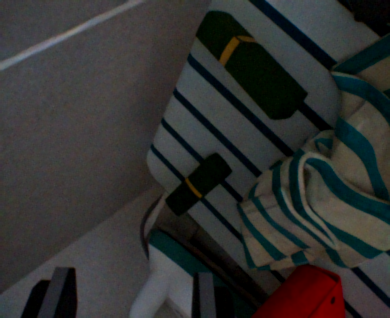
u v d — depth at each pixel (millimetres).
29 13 405
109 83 603
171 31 619
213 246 652
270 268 448
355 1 309
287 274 545
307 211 349
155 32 591
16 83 464
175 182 604
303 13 374
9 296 891
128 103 687
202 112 509
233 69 392
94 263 973
